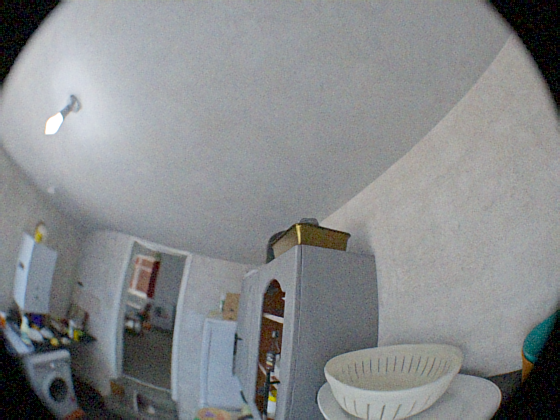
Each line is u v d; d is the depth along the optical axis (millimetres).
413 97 296
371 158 523
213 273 1967
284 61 293
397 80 273
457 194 276
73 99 230
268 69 314
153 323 3781
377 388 206
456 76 177
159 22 164
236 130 480
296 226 505
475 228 214
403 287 387
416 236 393
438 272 293
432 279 304
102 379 621
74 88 205
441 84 224
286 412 227
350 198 746
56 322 491
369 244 581
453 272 249
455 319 195
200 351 1455
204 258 2013
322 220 958
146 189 778
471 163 231
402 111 344
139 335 2603
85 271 1254
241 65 304
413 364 213
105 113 352
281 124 455
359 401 124
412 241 403
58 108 225
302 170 618
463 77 165
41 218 590
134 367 1262
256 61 296
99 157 538
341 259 484
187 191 781
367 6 135
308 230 496
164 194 815
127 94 320
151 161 593
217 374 932
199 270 1923
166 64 273
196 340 1508
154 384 1103
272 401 389
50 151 402
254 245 1433
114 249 1584
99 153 516
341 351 348
